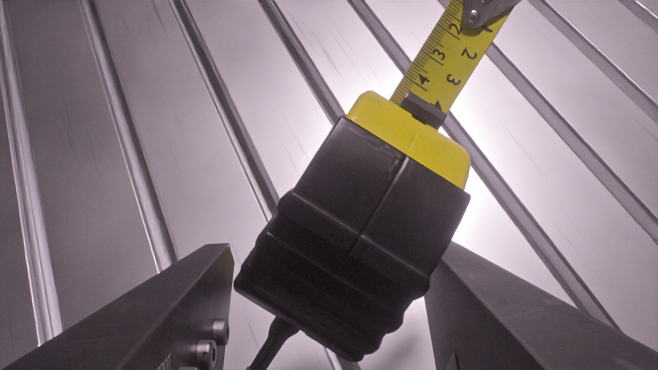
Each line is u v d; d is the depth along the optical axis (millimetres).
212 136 287
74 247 249
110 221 257
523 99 301
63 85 309
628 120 291
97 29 354
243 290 131
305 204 114
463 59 173
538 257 245
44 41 330
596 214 258
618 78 315
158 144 284
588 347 68
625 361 64
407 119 133
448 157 128
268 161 277
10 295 236
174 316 90
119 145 283
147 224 257
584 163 290
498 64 329
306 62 328
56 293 238
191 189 267
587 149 282
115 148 282
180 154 280
